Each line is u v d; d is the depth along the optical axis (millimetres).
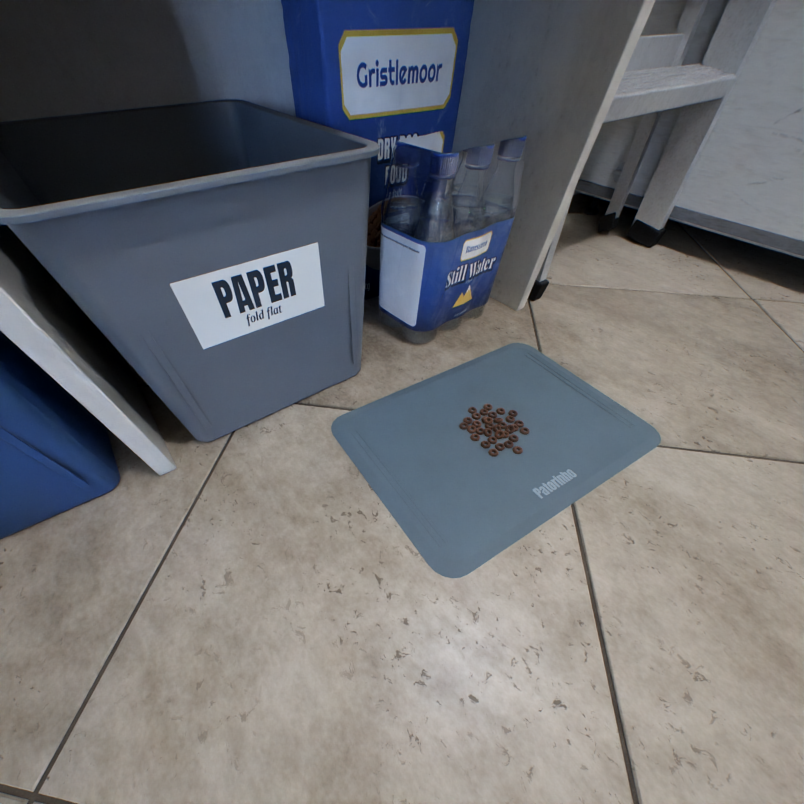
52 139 340
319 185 258
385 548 316
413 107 404
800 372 468
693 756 228
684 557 311
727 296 591
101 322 242
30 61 320
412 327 482
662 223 673
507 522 328
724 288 607
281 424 411
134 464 375
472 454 378
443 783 220
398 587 295
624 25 315
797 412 422
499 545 316
